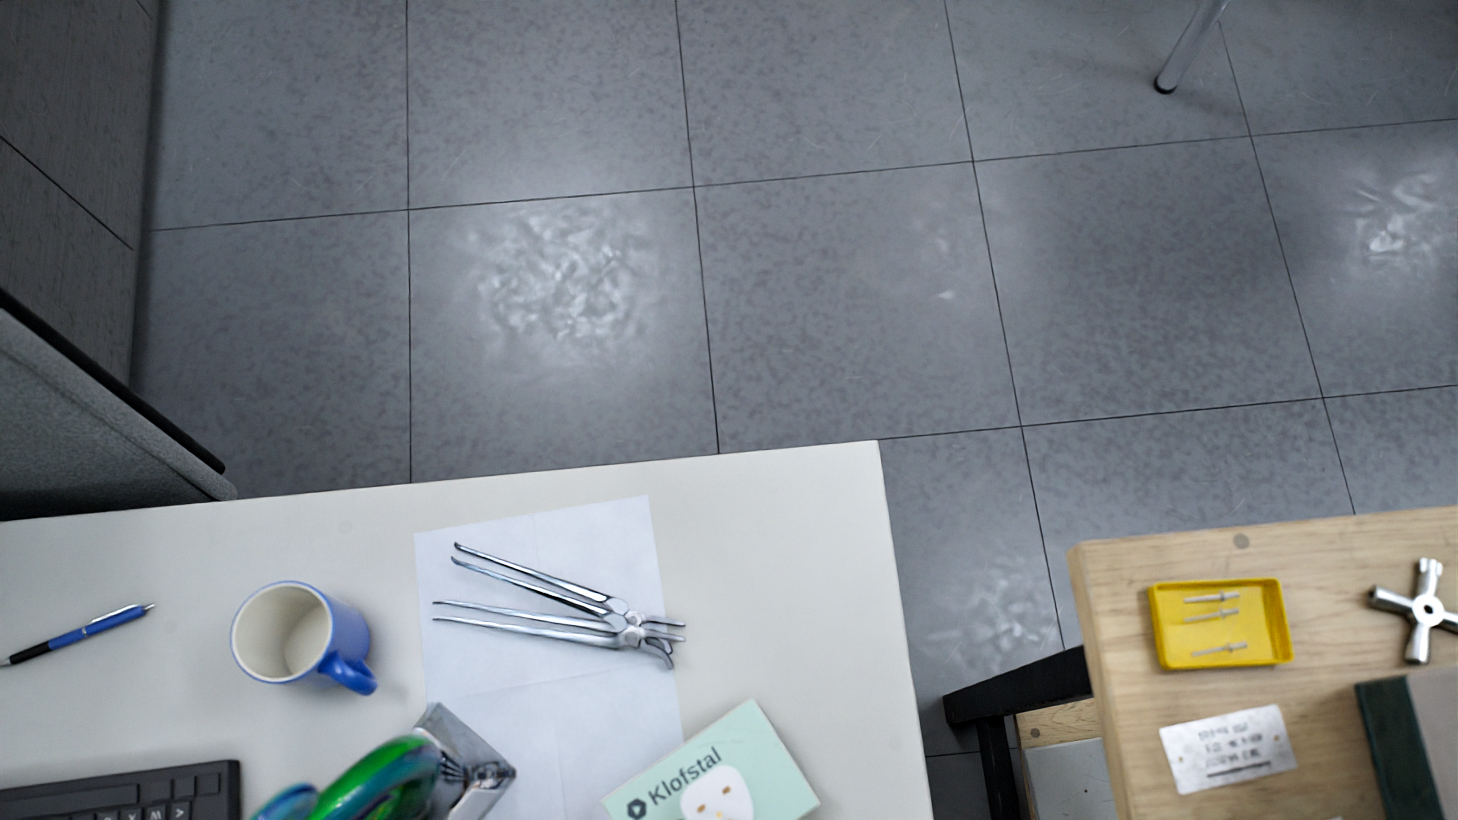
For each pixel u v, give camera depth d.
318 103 1.957
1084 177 1.911
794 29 2.007
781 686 0.920
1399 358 1.805
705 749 0.837
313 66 1.981
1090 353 1.809
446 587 0.946
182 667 0.926
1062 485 1.738
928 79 1.973
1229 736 0.754
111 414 0.925
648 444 1.760
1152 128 1.941
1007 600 1.681
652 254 1.866
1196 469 1.747
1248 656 0.770
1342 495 1.733
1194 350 1.810
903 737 0.908
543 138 1.936
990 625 1.670
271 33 2.003
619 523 0.964
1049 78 1.973
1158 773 0.747
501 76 1.975
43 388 0.858
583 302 1.838
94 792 0.868
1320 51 1.991
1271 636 0.774
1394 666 0.769
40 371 0.838
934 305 1.836
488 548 0.957
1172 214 1.888
